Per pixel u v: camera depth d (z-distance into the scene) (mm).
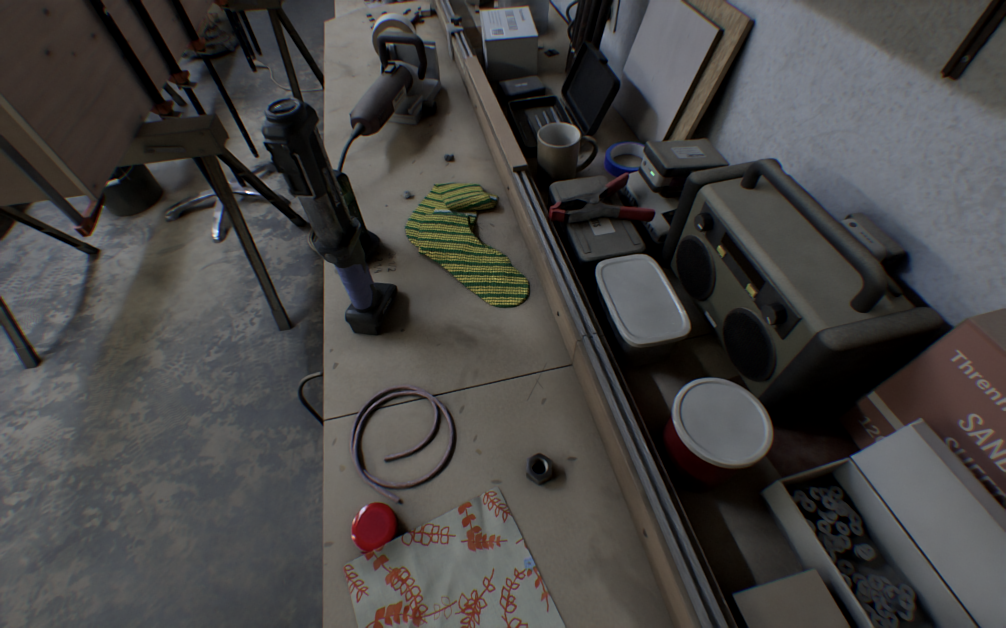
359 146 1013
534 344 676
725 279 600
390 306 720
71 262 2098
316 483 1435
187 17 1772
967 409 434
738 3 740
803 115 662
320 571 1285
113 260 2094
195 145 1455
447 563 505
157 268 2049
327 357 679
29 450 1546
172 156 1471
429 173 942
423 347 682
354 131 914
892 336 454
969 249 491
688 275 679
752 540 507
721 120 837
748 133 777
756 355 563
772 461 557
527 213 763
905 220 551
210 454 1509
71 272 2058
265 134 441
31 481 1481
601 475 557
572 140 872
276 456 1494
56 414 1625
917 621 454
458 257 775
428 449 587
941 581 432
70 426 1594
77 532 1378
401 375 655
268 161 2439
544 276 711
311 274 1984
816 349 463
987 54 443
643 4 1011
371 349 684
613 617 470
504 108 1083
